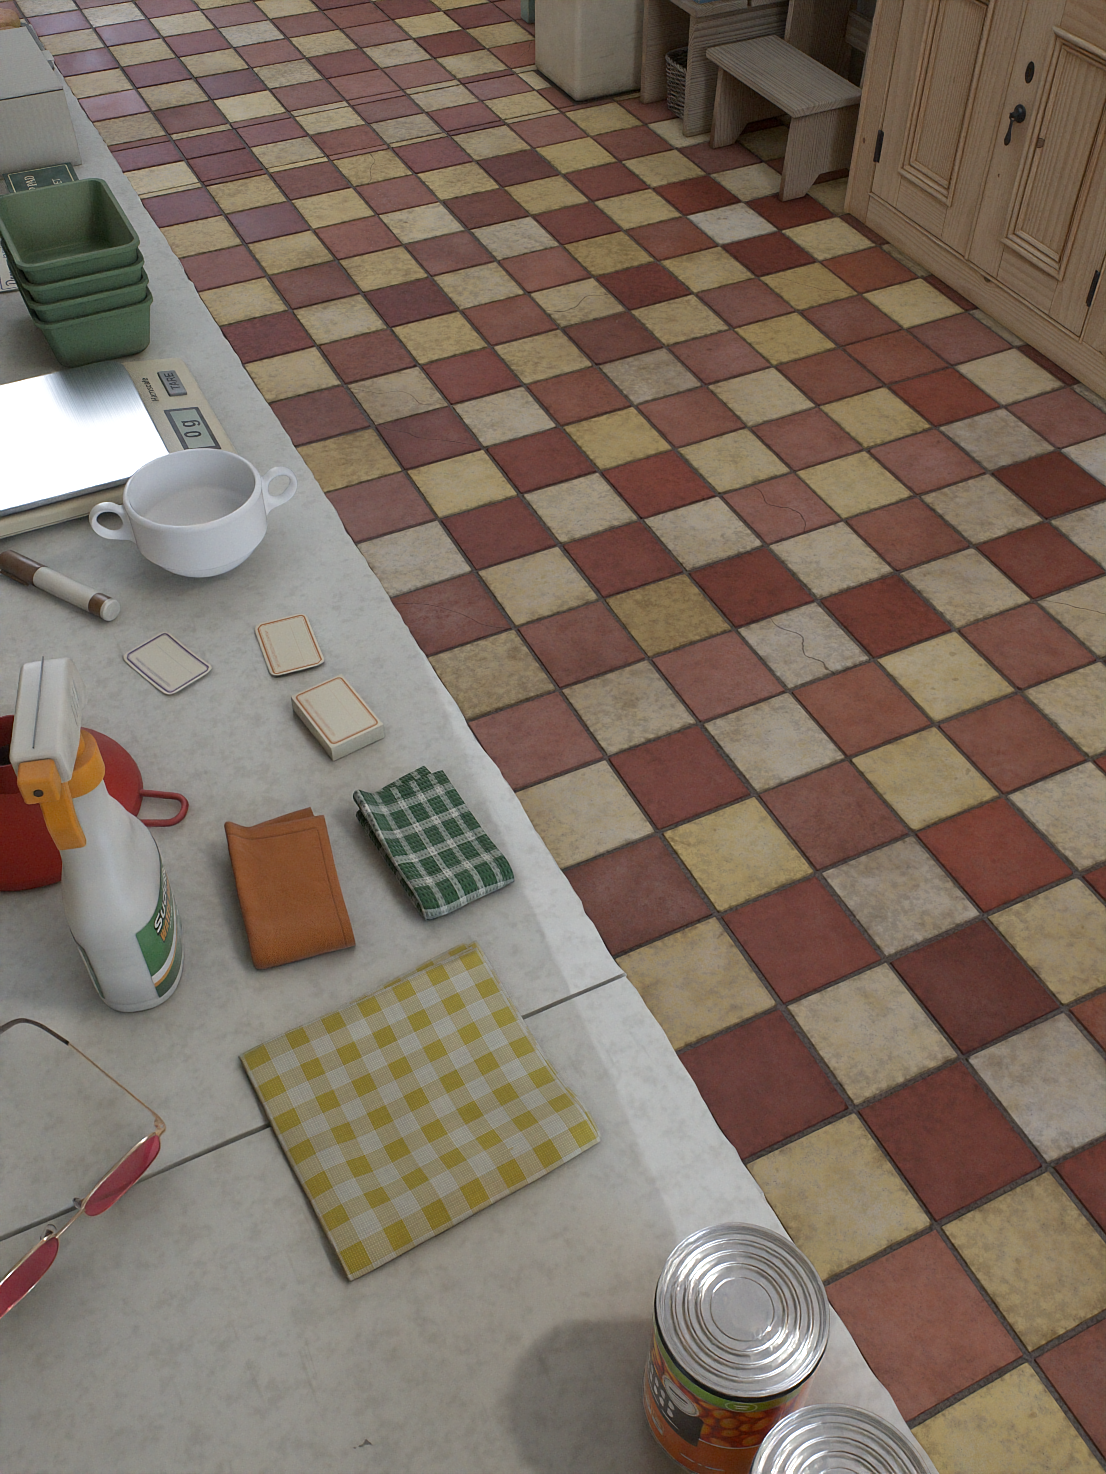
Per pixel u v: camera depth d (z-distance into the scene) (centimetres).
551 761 198.9
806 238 305.9
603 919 179.9
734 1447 59.7
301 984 81.6
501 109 353.0
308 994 81.1
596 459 249.4
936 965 174.9
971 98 267.1
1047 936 177.9
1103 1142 158.5
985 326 281.0
